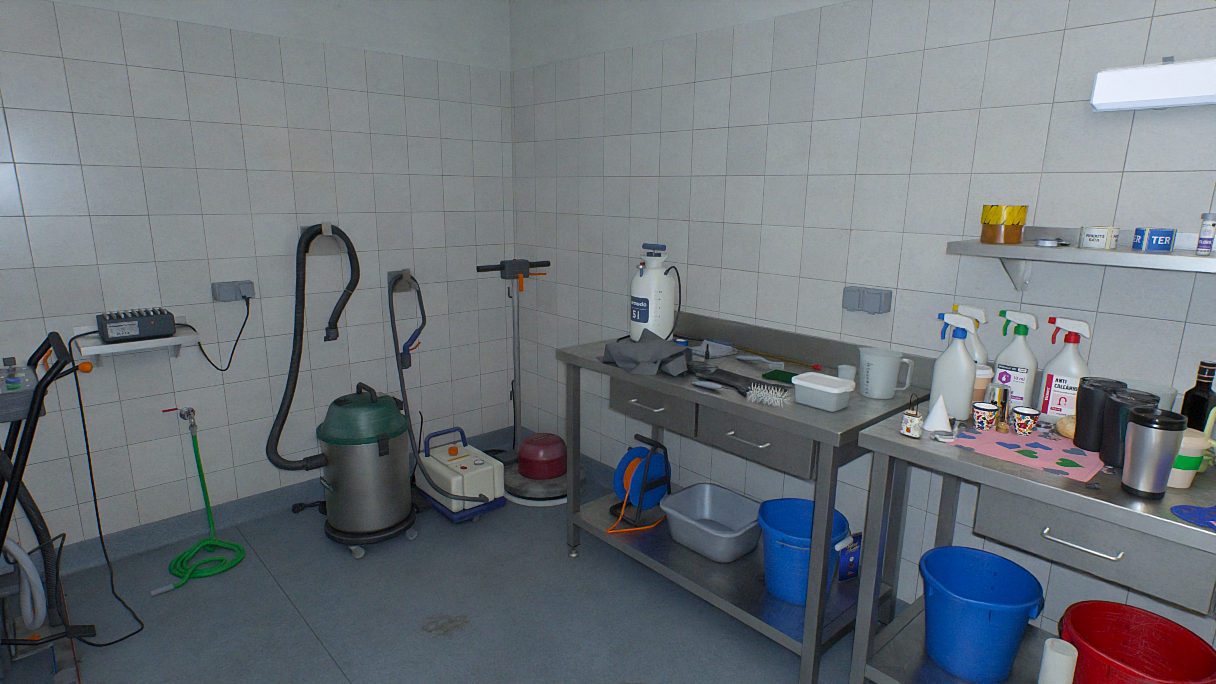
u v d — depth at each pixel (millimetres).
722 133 2590
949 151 1995
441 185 3385
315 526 2993
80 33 2370
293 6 2799
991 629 1680
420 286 3406
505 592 2522
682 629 2323
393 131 3172
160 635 2265
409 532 2857
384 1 3041
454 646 2223
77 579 2579
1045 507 1426
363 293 3213
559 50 3223
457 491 2893
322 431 2685
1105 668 1486
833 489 1827
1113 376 1778
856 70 2167
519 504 3222
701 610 2429
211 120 2675
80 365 2101
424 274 3409
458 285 3551
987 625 1679
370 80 3060
